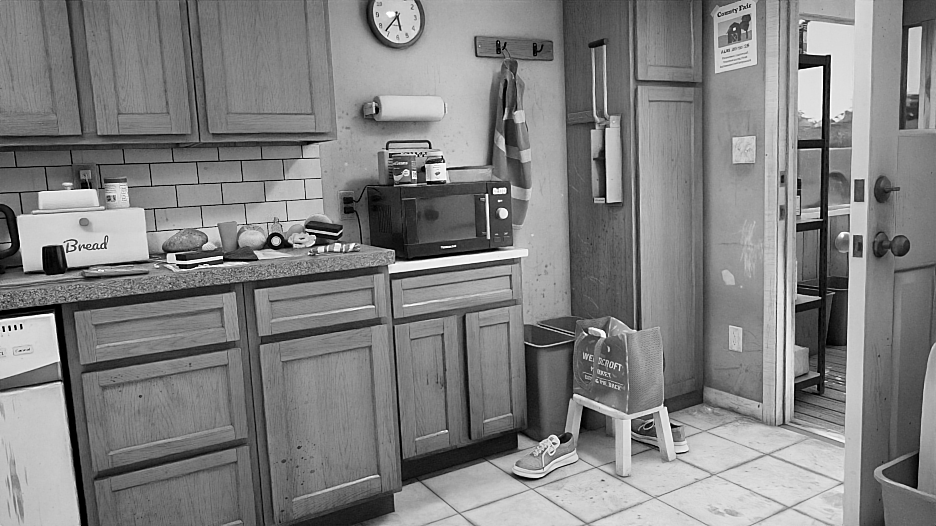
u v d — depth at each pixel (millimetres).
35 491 1734
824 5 4442
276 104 2270
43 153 2213
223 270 1916
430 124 2922
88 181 2279
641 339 2588
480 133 3052
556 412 2892
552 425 2891
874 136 1684
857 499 1796
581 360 2786
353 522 2304
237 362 1969
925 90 4824
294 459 2088
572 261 3353
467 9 2966
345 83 2715
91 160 2284
